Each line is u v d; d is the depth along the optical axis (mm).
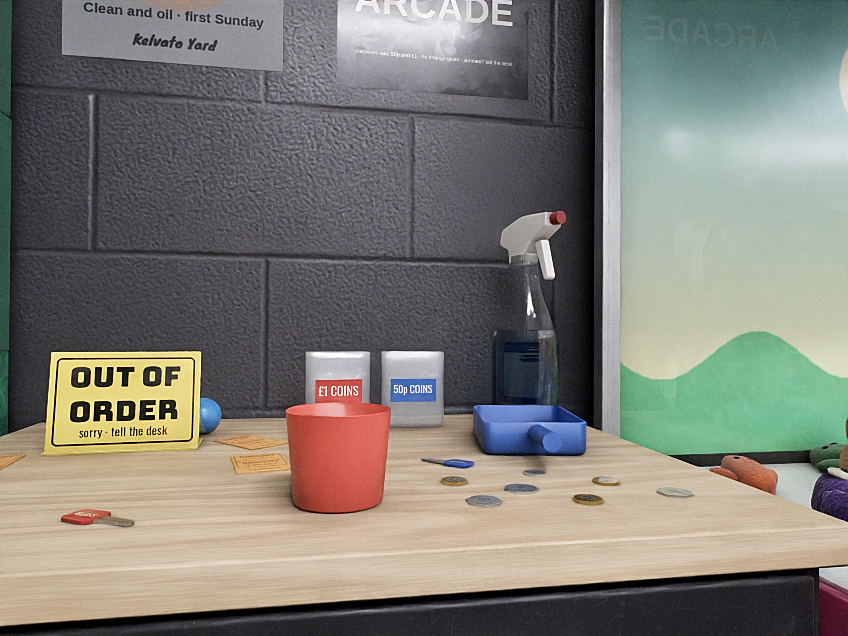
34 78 841
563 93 977
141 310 864
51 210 844
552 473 558
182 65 875
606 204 884
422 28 936
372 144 923
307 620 354
